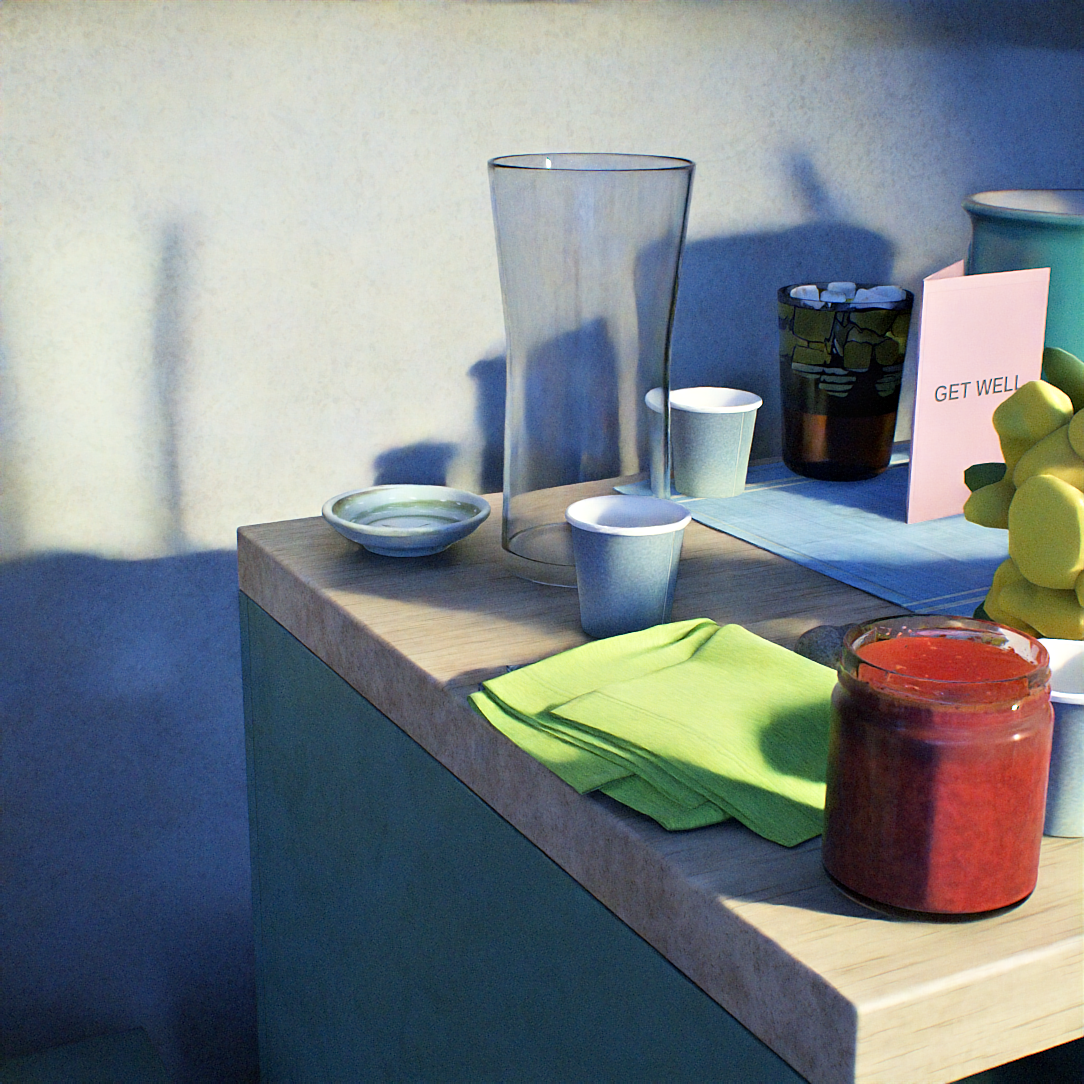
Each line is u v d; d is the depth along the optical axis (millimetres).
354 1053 983
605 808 684
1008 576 769
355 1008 971
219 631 1311
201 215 1224
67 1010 1332
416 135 1283
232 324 1255
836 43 1433
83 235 1189
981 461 1085
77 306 1200
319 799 980
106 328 1213
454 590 939
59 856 1297
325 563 983
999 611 782
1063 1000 593
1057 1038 597
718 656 785
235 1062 1414
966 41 1494
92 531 1245
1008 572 769
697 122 1391
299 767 1004
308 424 1302
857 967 571
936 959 577
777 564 988
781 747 705
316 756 975
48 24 1144
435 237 1311
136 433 1242
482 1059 819
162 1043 1378
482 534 1040
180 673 1305
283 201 1249
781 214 1451
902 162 1496
